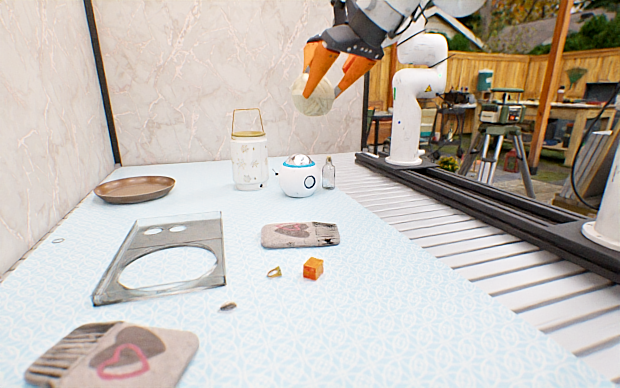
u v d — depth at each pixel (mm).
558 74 7499
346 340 385
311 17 1338
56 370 319
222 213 780
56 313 430
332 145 1538
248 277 514
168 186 969
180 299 459
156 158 1298
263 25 1287
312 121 1470
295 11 1311
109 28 1126
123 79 1183
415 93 1038
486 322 416
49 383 311
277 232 627
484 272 536
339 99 1483
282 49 1337
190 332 375
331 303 452
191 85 1263
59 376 313
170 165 1272
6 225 547
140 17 1147
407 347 375
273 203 849
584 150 2671
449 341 384
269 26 1295
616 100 5768
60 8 871
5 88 585
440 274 524
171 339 359
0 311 434
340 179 1091
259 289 483
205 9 1205
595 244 533
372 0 433
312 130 1483
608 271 513
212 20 1223
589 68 6928
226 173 1153
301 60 1375
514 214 678
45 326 406
